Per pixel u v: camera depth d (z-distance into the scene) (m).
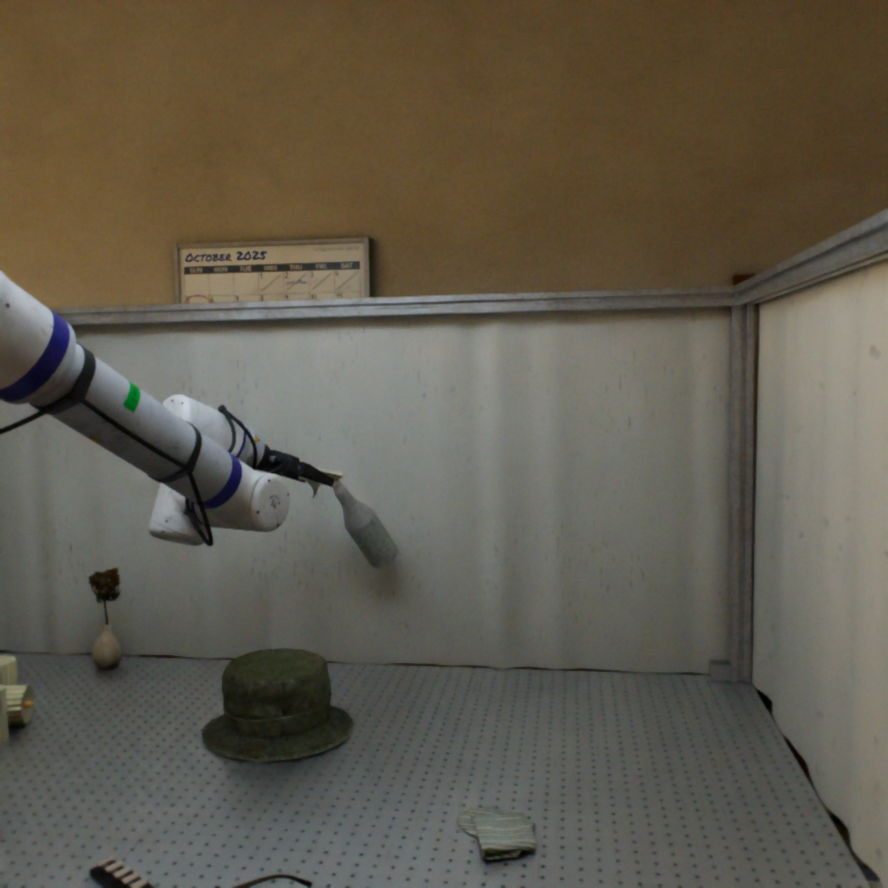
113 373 1.161
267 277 2.522
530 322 1.860
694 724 1.600
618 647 1.888
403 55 2.433
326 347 1.929
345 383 1.925
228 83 2.506
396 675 1.889
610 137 2.377
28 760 1.502
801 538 1.443
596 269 2.411
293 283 2.513
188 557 2.019
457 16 2.404
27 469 2.065
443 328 1.884
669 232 2.377
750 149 2.331
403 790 1.368
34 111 2.591
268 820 1.284
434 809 1.307
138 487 2.029
